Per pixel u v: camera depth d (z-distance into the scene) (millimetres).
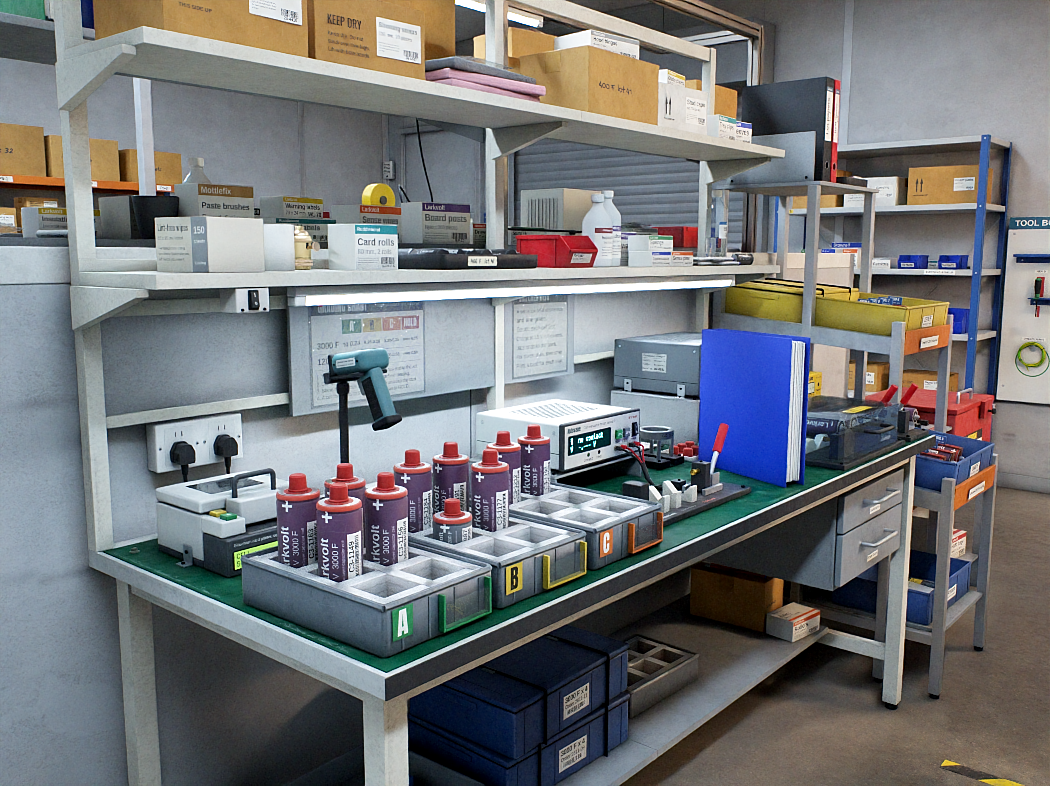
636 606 2974
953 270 4966
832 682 2891
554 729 1941
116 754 1690
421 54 1738
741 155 2761
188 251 1468
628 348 2536
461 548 1377
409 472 1459
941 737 2562
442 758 1976
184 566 1491
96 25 1463
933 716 2679
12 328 1490
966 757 2460
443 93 1745
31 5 1628
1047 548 4225
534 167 7263
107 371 1613
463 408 2291
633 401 2529
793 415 2011
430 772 1871
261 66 1474
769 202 6087
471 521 1441
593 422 1945
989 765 2422
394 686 1119
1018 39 5073
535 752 1905
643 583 1612
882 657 2719
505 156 2418
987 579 3083
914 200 5119
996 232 5242
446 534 1414
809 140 2859
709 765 2418
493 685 1924
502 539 1423
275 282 1507
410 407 2157
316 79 1582
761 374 2052
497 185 2230
